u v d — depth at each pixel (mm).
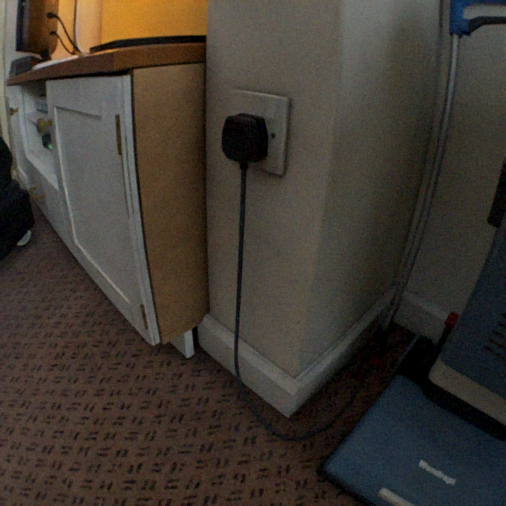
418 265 661
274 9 295
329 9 255
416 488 342
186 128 432
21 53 1024
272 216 419
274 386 528
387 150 417
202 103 431
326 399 569
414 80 404
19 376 550
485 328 303
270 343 520
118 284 597
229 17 339
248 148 354
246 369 572
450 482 332
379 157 406
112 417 514
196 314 606
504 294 276
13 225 840
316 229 376
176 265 524
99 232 576
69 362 603
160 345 665
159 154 421
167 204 465
